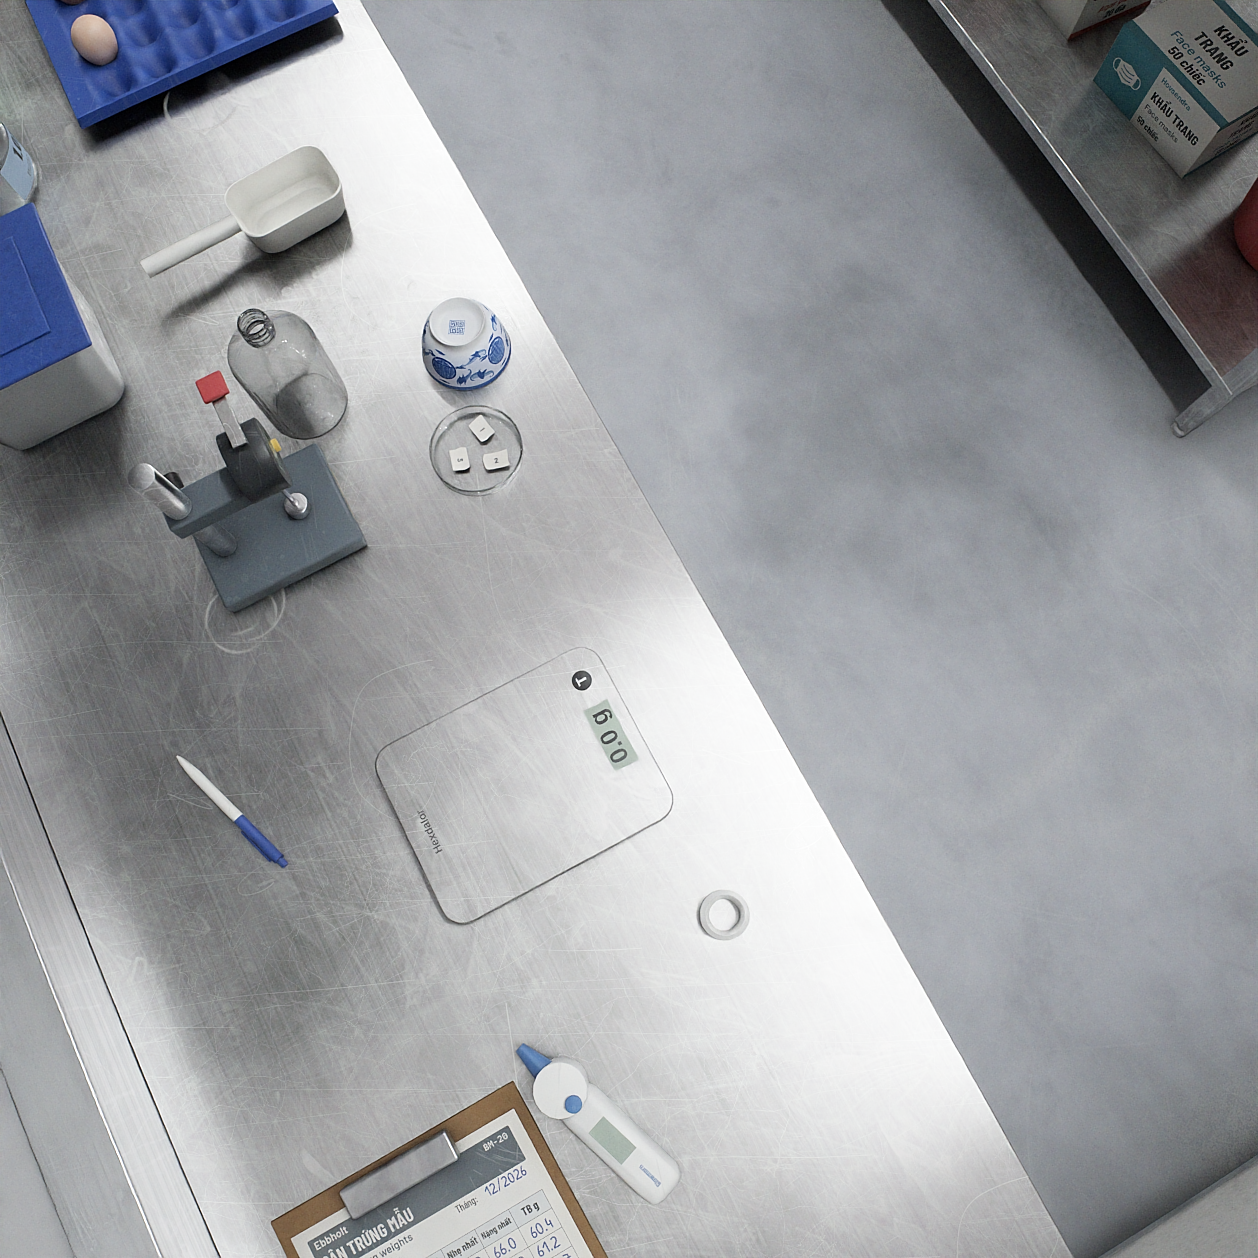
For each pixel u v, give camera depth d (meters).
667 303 2.026
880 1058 0.855
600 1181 0.835
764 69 2.152
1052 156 1.883
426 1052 0.859
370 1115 0.848
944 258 2.045
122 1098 0.809
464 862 0.877
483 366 0.973
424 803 0.889
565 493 0.971
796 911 0.883
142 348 1.010
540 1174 0.833
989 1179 0.832
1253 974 1.729
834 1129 0.843
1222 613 1.875
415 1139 0.841
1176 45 1.761
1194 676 1.848
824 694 1.847
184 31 1.071
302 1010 0.867
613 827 0.883
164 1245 0.761
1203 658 1.856
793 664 1.860
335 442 0.985
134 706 0.928
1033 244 2.051
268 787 0.911
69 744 0.920
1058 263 2.041
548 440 0.983
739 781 0.909
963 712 1.837
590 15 2.188
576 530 0.962
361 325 1.013
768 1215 0.828
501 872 0.875
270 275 1.027
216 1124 0.847
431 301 1.018
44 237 0.898
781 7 2.189
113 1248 0.752
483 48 2.170
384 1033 0.863
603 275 2.041
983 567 1.898
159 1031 0.864
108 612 0.948
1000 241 2.053
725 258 2.048
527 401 0.992
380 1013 0.866
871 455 1.950
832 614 1.880
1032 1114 1.683
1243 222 1.788
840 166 2.095
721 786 0.908
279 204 1.042
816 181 2.087
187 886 0.891
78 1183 0.763
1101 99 1.898
